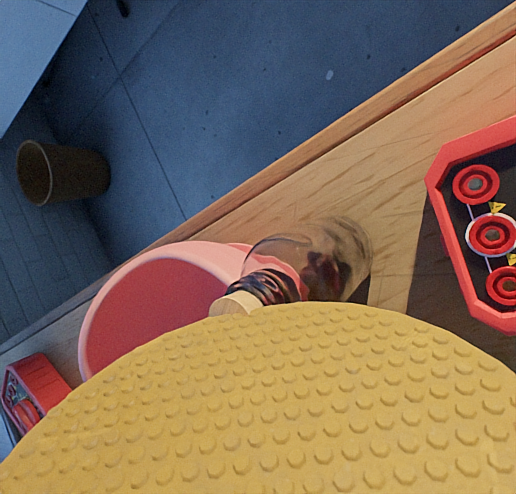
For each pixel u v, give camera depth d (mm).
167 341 87
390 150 158
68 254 1598
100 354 190
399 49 925
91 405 70
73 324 327
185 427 61
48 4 979
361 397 58
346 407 57
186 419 62
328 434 53
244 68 1166
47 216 1593
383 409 56
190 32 1247
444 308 159
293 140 1126
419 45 900
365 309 83
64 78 1655
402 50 922
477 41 134
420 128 150
